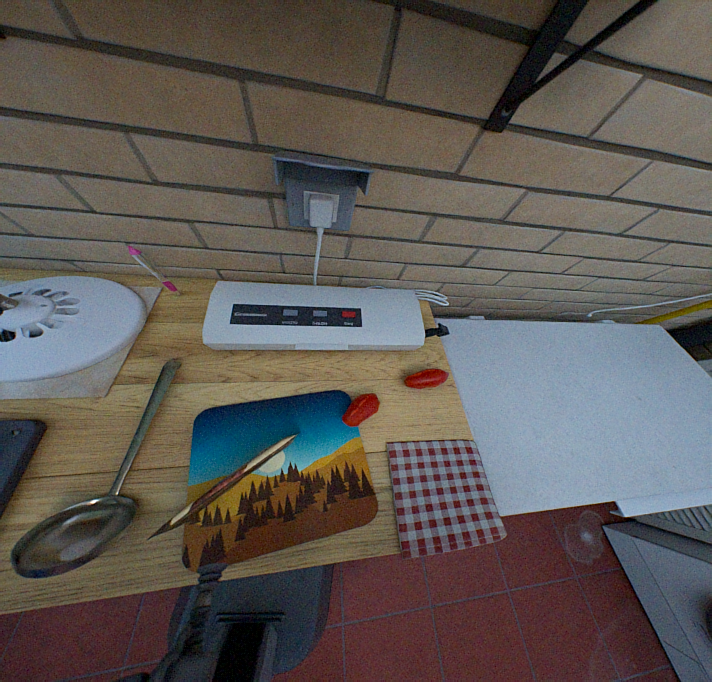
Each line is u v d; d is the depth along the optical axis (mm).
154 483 302
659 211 390
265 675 494
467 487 350
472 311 737
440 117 255
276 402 377
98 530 265
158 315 435
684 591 838
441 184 327
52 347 339
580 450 446
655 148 294
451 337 552
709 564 788
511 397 487
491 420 451
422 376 409
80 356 349
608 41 206
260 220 370
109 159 277
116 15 182
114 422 332
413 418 401
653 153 303
